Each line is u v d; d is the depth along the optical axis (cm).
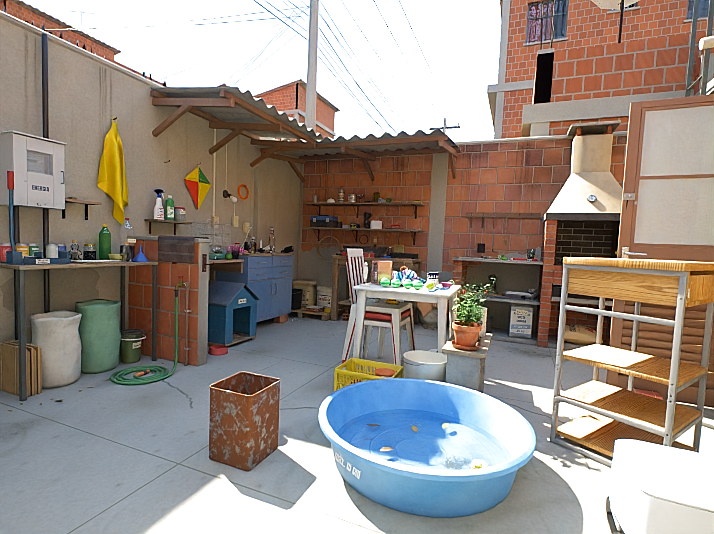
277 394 184.2
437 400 223.8
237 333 389.0
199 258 297.4
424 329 473.9
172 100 329.5
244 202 461.3
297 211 572.6
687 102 257.1
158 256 310.1
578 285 196.2
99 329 275.8
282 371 299.8
